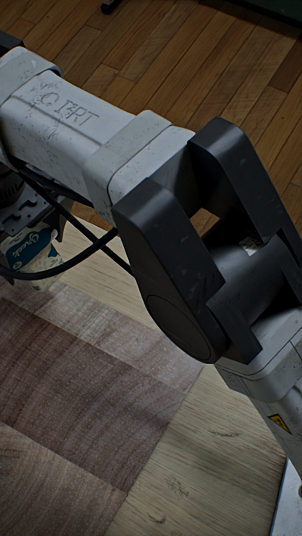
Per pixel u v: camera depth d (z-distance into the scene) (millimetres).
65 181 534
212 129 470
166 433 803
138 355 843
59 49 2065
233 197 476
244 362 494
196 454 792
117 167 469
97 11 2131
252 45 2056
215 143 463
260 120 1933
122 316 865
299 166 1865
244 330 488
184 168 481
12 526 758
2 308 873
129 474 781
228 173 464
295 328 515
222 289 480
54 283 886
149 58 2040
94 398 821
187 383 826
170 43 2065
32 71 545
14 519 761
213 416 810
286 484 759
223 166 462
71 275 893
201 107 1957
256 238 490
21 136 536
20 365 840
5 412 815
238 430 803
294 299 513
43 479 780
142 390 824
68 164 509
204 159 470
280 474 779
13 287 885
